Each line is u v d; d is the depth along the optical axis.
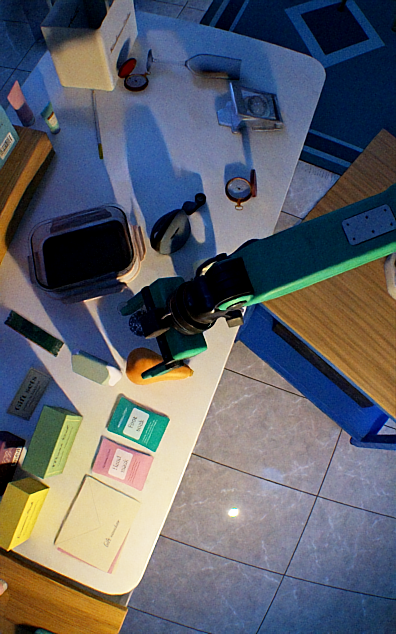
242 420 1.648
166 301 0.677
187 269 0.985
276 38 2.037
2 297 0.970
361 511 1.570
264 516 1.570
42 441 0.788
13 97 0.955
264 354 1.565
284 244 0.589
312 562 1.527
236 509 1.576
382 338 1.064
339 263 0.569
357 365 1.049
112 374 0.835
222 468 1.609
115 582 0.838
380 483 1.593
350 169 1.163
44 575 0.850
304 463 1.613
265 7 2.091
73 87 1.094
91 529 0.861
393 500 1.577
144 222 1.009
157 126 1.065
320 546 1.541
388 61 2.023
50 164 1.042
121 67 1.035
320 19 2.079
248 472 1.606
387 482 1.593
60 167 1.040
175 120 1.069
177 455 0.901
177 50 1.122
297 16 2.080
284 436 1.636
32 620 0.818
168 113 1.073
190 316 0.652
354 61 2.014
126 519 0.867
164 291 0.686
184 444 0.906
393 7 2.129
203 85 1.094
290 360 1.546
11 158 0.947
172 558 1.532
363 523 1.559
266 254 0.594
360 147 1.897
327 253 0.574
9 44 2.045
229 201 1.021
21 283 0.977
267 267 0.591
